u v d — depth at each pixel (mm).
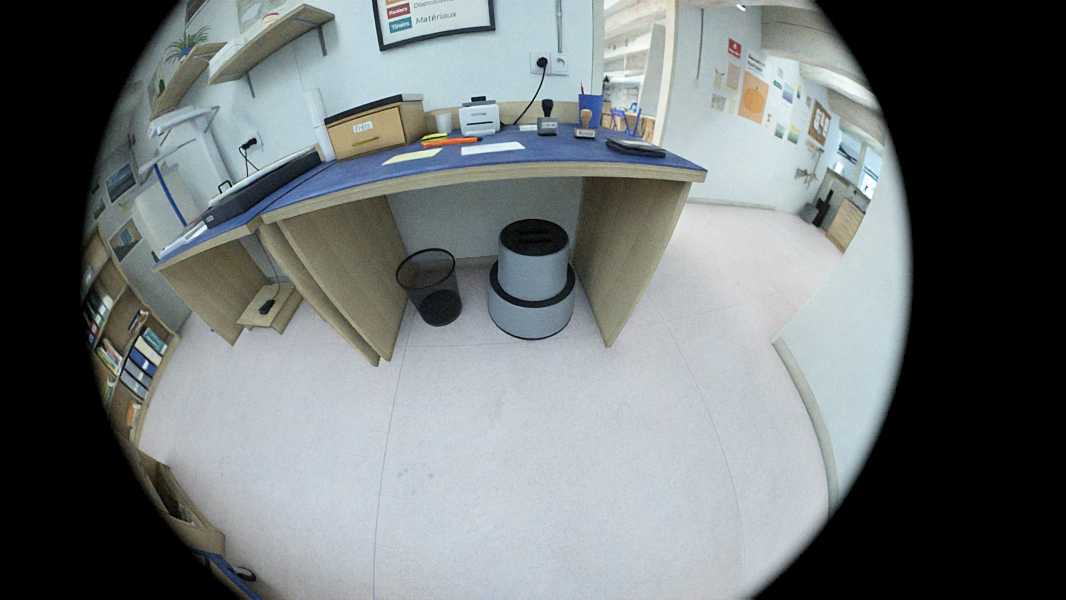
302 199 339
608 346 840
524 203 1045
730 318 832
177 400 473
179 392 521
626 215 640
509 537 391
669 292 1026
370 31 495
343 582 201
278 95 566
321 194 338
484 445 619
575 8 474
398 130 556
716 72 956
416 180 342
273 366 818
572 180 965
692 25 752
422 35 529
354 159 583
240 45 280
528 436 632
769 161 1367
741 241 1312
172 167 458
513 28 542
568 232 1165
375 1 406
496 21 523
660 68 1290
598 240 879
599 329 918
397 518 424
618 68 4368
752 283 971
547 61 598
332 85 607
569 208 1066
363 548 323
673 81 1106
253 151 698
